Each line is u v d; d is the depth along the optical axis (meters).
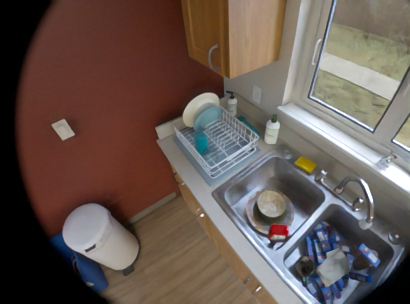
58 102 0.823
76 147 0.991
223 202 0.865
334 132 0.917
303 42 0.887
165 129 1.145
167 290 1.249
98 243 0.998
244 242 0.737
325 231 0.876
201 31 0.787
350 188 0.902
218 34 0.702
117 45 0.878
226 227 0.783
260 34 0.782
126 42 0.898
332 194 0.884
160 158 1.461
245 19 0.694
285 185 1.122
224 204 0.858
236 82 1.333
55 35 0.682
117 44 0.876
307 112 1.036
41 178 0.920
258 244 0.728
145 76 1.056
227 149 1.074
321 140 0.958
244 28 0.714
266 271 0.655
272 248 0.869
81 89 0.869
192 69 1.230
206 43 0.797
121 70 0.953
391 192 0.749
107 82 0.937
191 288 1.268
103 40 0.826
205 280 1.313
